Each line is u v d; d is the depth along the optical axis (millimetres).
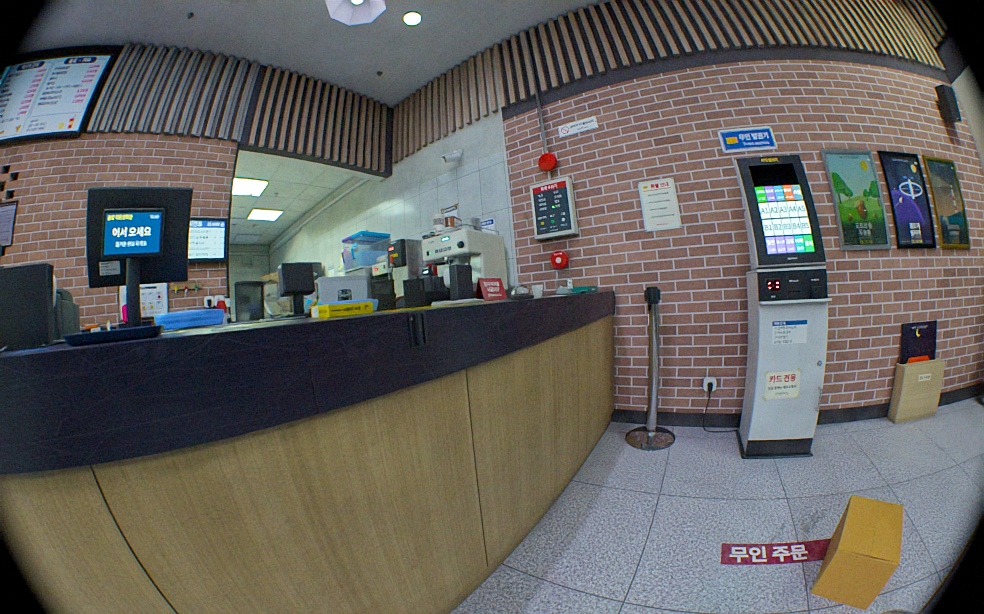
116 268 392
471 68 2341
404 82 2621
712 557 606
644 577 633
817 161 959
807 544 423
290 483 355
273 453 344
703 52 1244
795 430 927
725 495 889
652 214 1674
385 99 2868
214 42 1187
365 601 400
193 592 162
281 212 4336
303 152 2260
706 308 1527
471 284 1261
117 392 163
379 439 502
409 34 1923
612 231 1844
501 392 822
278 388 351
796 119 983
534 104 2066
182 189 501
